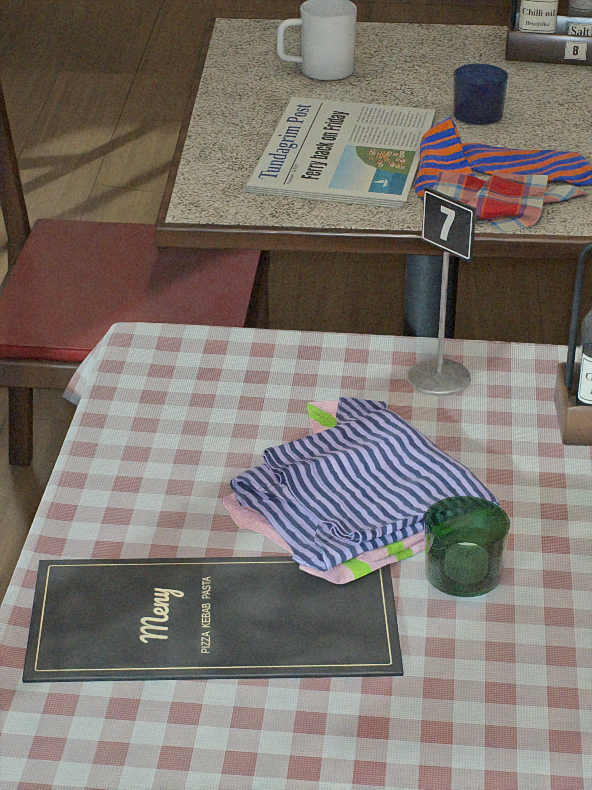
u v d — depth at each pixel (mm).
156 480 1638
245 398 1758
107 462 1661
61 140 4018
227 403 1750
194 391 1768
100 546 1553
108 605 1477
